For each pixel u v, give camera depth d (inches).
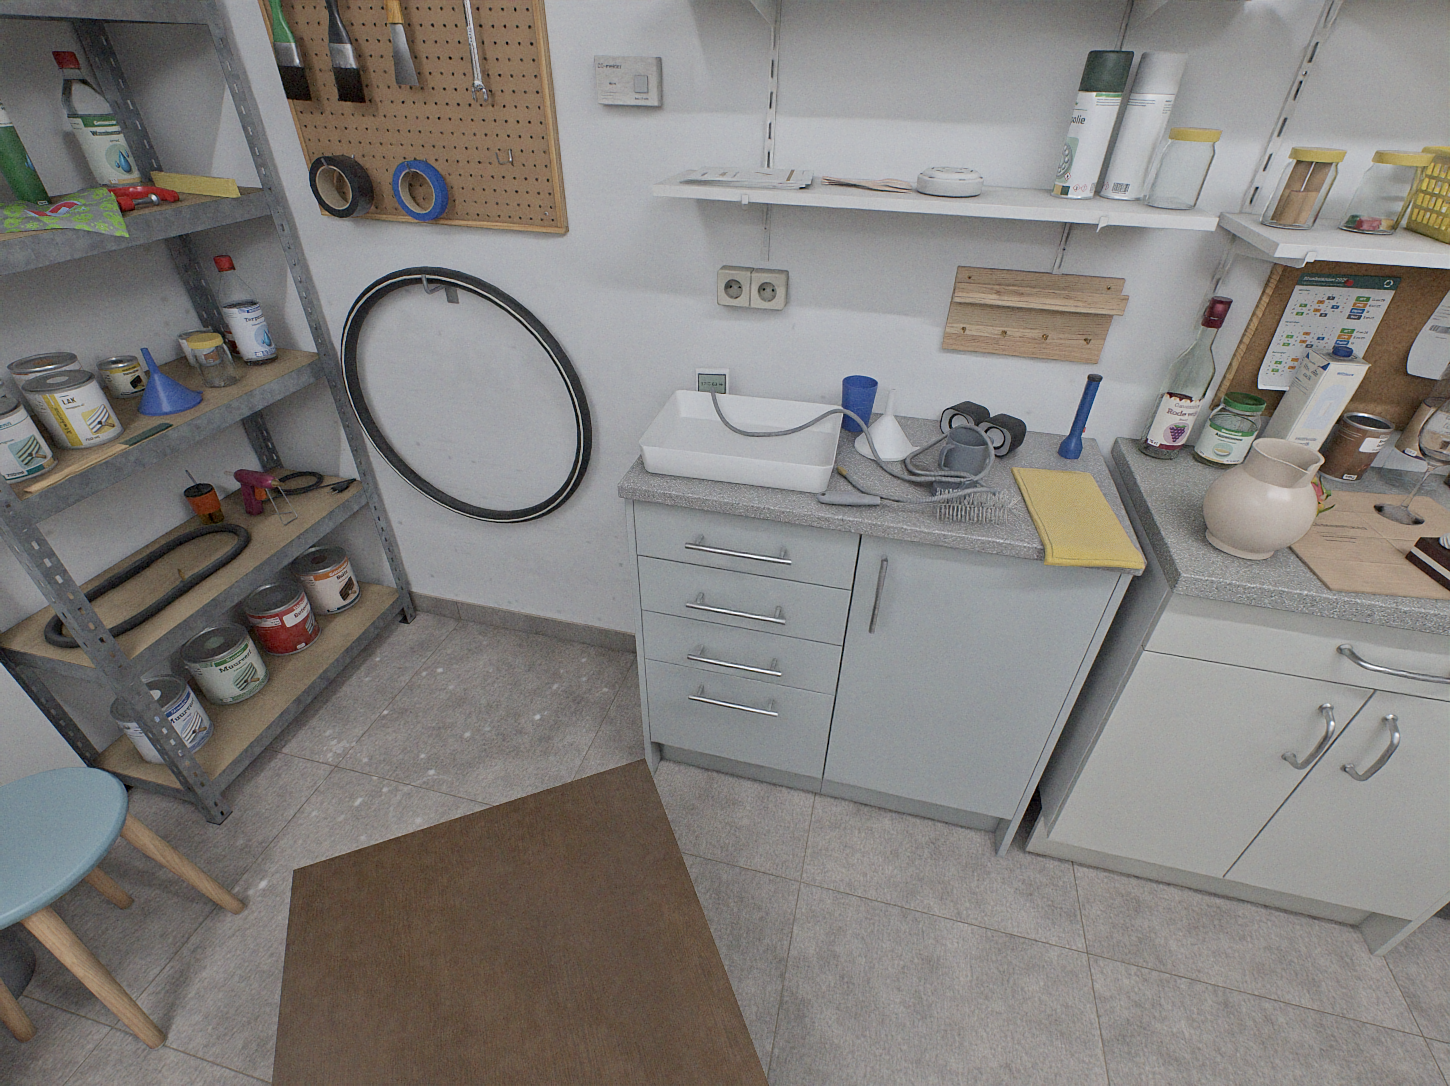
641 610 57.81
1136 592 49.02
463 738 74.55
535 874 44.45
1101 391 55.04
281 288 68.38
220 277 69.41
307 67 54.99
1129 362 53.34
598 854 45.63
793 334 58.50
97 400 52.21
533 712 77.67
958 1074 50.65
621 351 63.26
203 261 68.82
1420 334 47.50
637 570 55.22
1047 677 51.16
